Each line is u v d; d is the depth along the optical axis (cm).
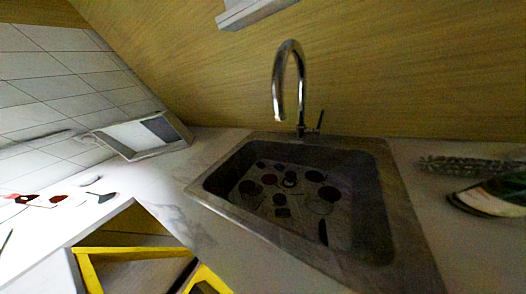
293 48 20.3
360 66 30.3
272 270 18.9
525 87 23.2
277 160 62.0
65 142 58.5
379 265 17.9
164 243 57.1
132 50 58.8
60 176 59.5
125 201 38.6
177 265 66.5
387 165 30.8
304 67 28.6
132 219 44.4
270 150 58.2
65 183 56.2
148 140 62.7
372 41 26.4
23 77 47.6
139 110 78.1
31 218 40.1
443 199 22.5
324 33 28.4
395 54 26.5
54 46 51.3
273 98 21.3
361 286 15.9
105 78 64.1
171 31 43.3
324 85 36.8
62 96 55.3
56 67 52.6
